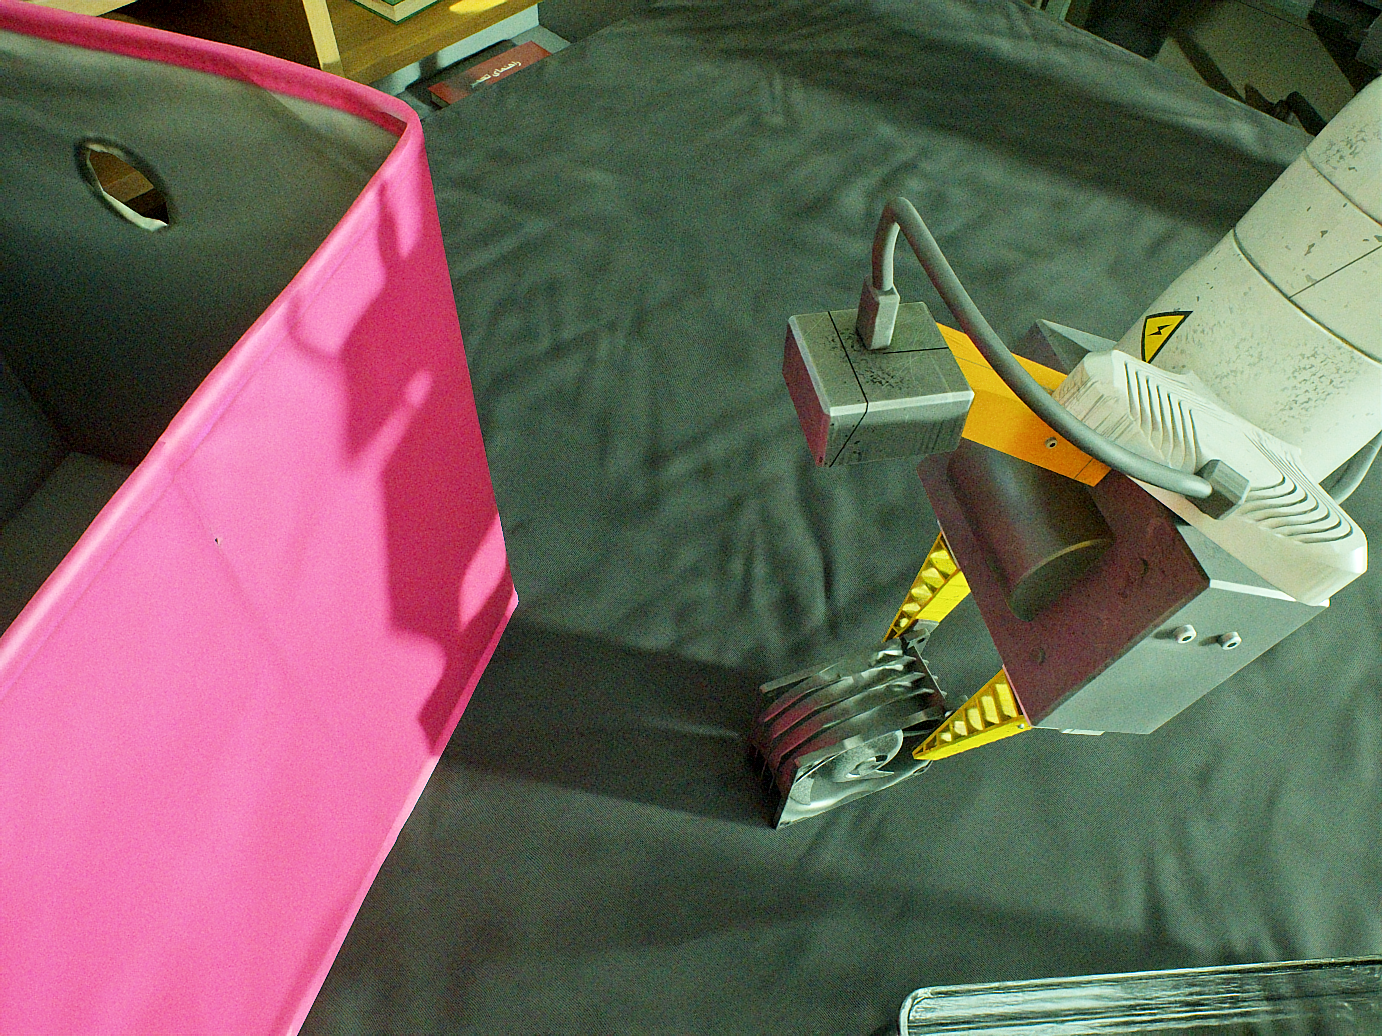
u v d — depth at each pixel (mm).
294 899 361
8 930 213
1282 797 478
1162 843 463
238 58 307
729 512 560
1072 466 312
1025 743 488
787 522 558
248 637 277
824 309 658
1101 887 450
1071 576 325
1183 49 2481
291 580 293
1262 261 276
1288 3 2602
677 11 865
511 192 713
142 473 215
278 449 262
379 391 313
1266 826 470
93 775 225
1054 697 328
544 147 745
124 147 352
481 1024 406
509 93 783
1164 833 465
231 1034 335
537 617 515
